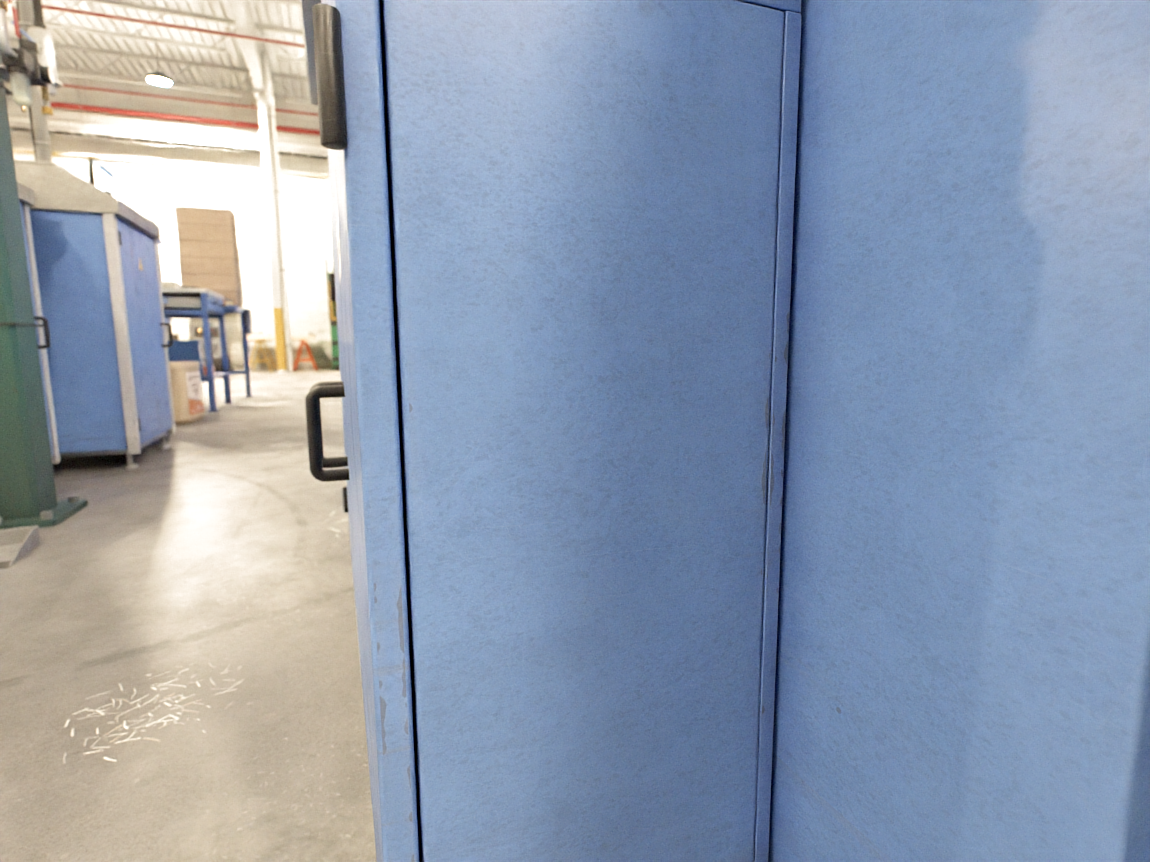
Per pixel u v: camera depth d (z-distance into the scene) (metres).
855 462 0.358
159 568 1.486
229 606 1.267
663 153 0.349
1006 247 0.271
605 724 0.382
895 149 0.321
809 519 0.396
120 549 1.627
